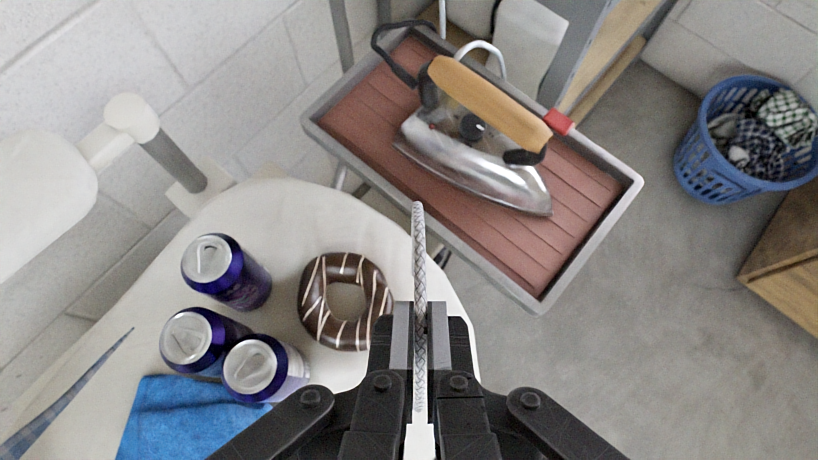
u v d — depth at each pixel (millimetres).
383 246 567
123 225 805
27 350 809
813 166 1327
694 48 1574
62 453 488
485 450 103
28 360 827
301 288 514
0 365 779
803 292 1282
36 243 446
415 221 177
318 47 917
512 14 847
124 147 495
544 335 1425
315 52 919
